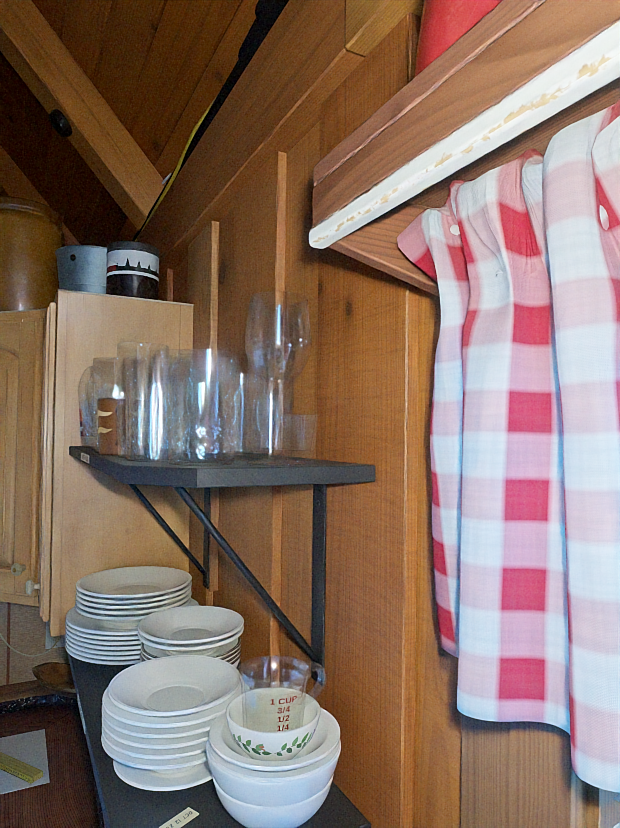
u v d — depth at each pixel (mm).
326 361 780
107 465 708
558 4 246
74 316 1262
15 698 1820
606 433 298
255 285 1022
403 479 619
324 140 799
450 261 423
